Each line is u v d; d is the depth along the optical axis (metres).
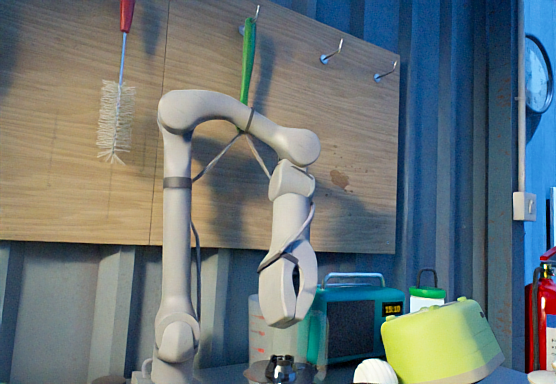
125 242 0.710
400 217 1.130
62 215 0.661
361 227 1.010
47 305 0.677
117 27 0.724
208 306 0.810
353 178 1.005
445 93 1.269
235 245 0.823
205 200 0.794
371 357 0.855
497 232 1.265
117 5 0.726
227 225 0.816
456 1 1.310
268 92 0.886
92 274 0.716
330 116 0.976
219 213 0.808
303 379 0.523
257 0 0.884
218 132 0.817
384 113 1.077
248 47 0.815
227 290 0.828
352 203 0.999
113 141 0.663
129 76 0.730
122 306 0.717
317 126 0.953
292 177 0.706
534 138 1.561
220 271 0.819
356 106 1.024
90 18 0.701
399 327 0.672
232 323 0.853
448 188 1.237
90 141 0.690
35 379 0.663
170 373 0.617
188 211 0.662
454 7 1.302
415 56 1.185
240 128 0.719
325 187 0.956
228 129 0.829
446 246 1.220
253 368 0.556
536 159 1.552
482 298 1.303
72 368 0.692
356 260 1.018
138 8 0.746
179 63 0.781
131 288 0.726
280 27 0.912
